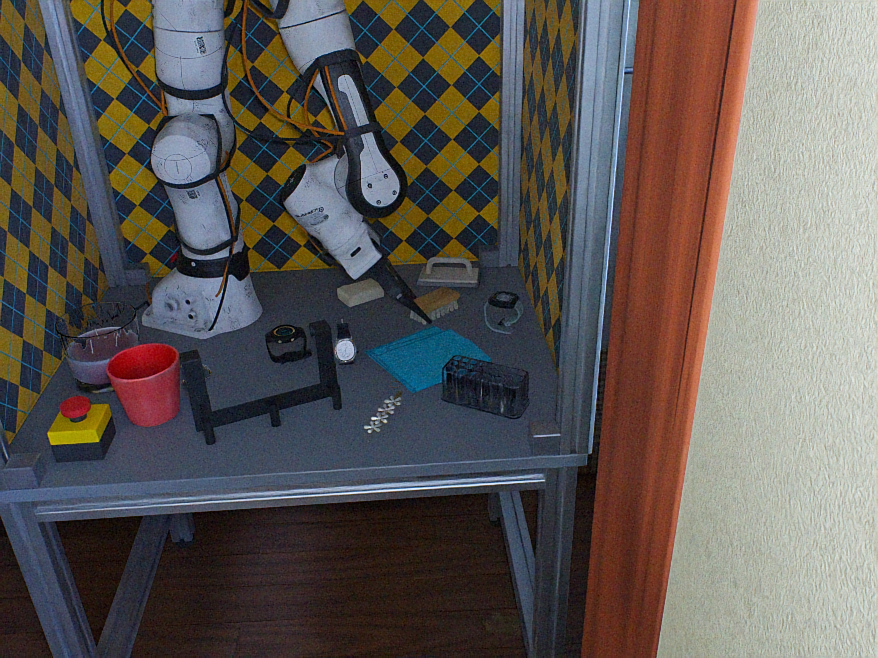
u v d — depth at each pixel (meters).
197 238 1.437
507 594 1.869
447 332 1.478
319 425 1.253
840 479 0.199
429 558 1.972
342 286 1.669
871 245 0.181
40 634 1.801
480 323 1.520
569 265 1.042
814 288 0.208
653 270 0.341
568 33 1.150
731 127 0.253
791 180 0.218
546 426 1.176
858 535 0.192
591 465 2.205
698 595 0.308
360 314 1.562
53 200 1.439
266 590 1.896
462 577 1.917
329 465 1.168
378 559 1.973
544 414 1.264
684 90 0.294
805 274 0.213
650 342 0.350
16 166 1.303
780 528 0.234
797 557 0.224
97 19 1.479
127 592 1.622
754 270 0.245
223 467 1.170
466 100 1.596
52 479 1.156
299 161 1.631
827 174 0.199
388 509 2.126
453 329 1.503
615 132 0.950
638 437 0.376
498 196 1.686
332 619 1.818
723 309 0.271
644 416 0.364
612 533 0.437
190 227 1.428
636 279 0.368
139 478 1.153
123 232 1.677
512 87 1.560
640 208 0.357
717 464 0.282
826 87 0.198
